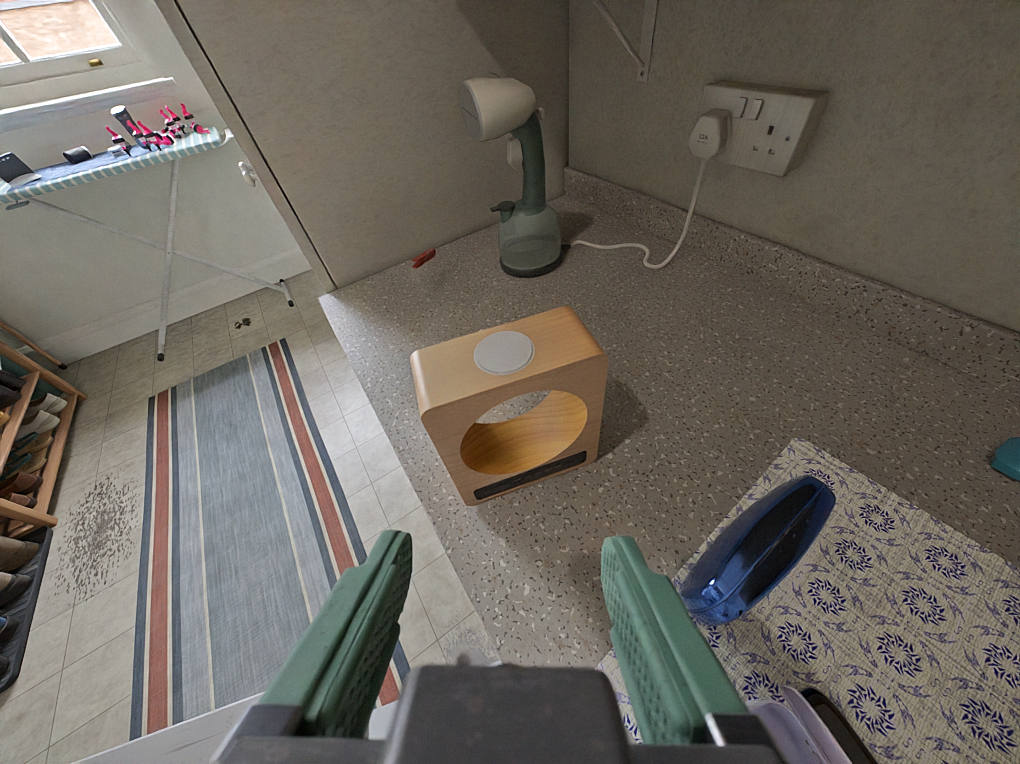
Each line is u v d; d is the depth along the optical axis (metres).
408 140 0.628
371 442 1.547
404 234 0.719
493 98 0.455
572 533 0.359
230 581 1.227
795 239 0.527
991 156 0.353
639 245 0.683
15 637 1.180
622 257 0.671
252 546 1.299
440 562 1.199
